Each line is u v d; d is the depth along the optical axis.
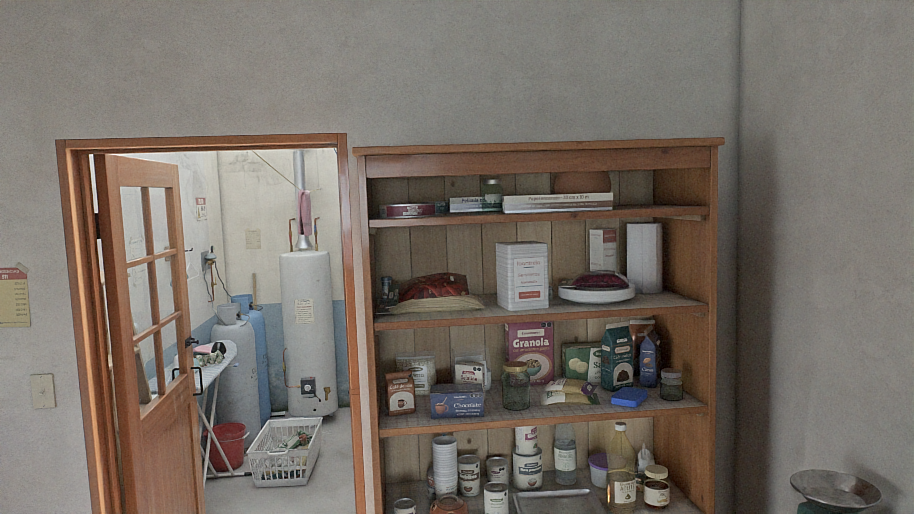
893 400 1.559
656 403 1.871
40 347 2.020
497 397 1.973
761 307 2.104
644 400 1.901
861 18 1.608
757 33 2.058
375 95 2.051
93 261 2.091
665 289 2.084
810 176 1.829
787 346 1.973
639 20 2.118
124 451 2.240
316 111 2.037
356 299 2.112
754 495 2.196
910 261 1.489
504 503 1.869
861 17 1.607
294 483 4.038
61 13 1.928
